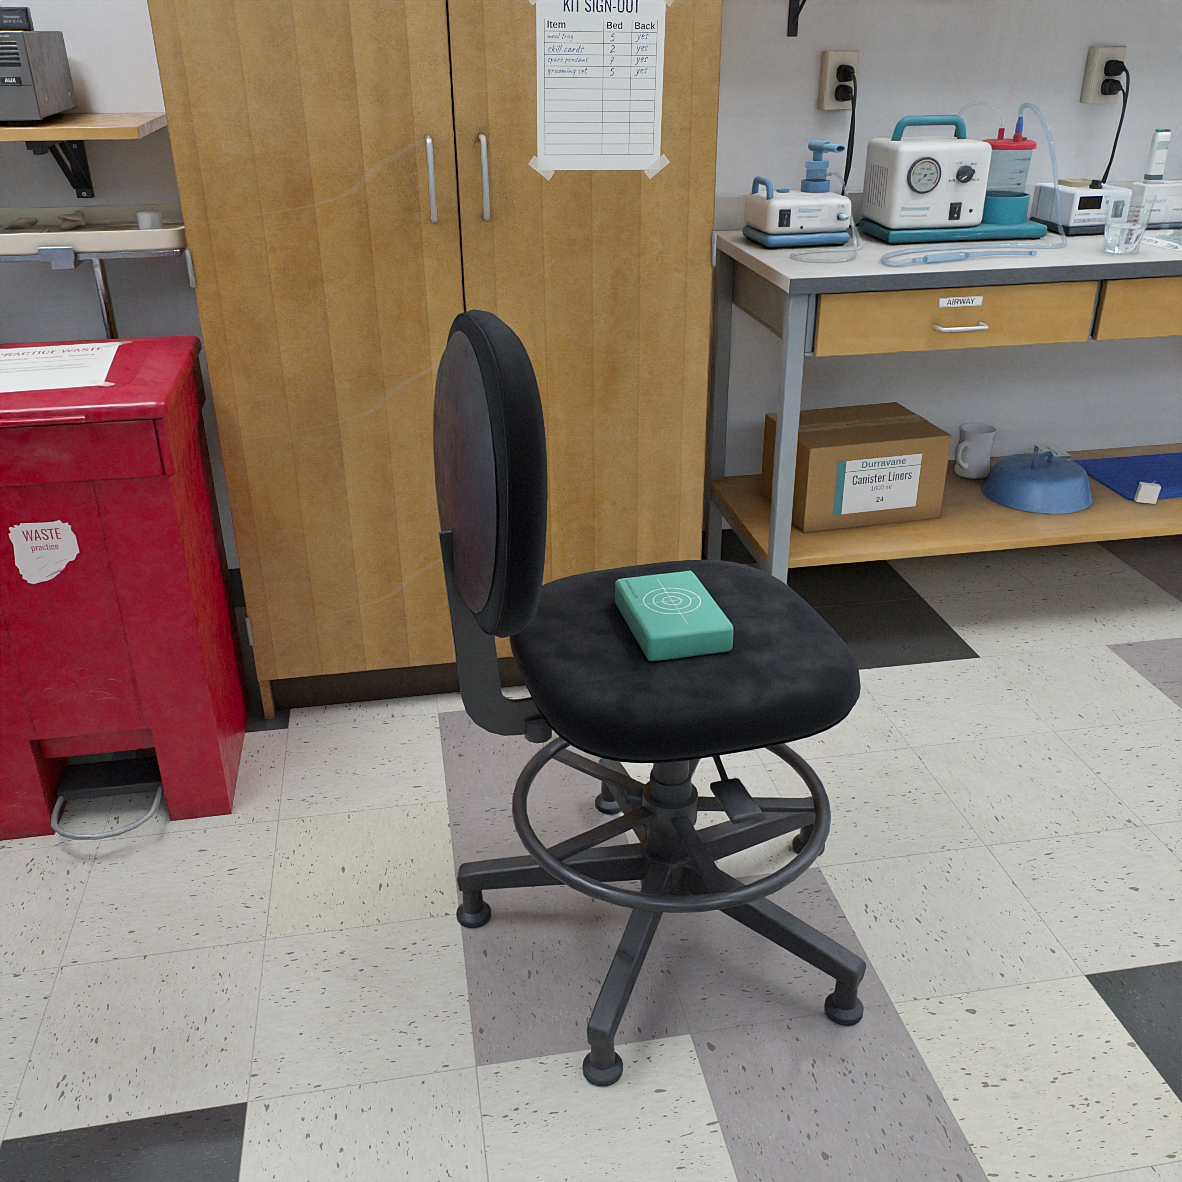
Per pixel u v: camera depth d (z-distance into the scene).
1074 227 2.498
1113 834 2.014
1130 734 2.294
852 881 1.907
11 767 1.960
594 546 2.304
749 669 1.483
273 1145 1.468
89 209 2.358
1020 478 2.671
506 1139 1.472
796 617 1.614
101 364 1.876
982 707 2.387
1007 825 2.038
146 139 2.350
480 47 1.871
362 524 2.195
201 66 1.812
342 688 2.401
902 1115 1.501
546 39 1.883
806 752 2.244
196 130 1.850
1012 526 2.586
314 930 1.813
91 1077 1.565
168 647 1.915
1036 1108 1.510
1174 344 2.985
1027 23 2.565
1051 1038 1.613
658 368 2.164
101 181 2.369
